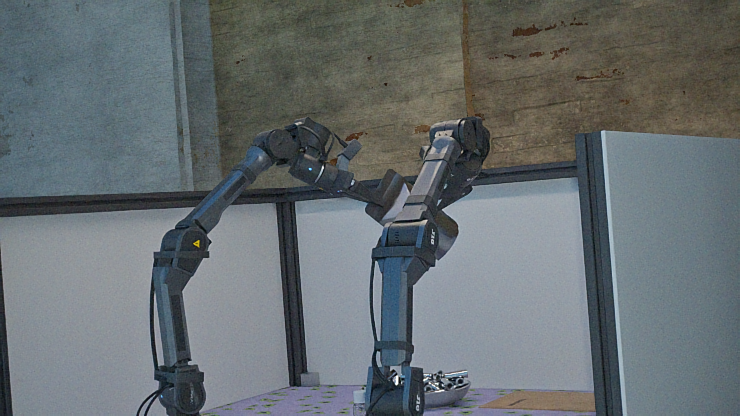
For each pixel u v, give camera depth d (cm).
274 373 310.4
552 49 297.1
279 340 313.3
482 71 309.5
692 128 277.5
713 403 190.3
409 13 331.7
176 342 205.7
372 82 340.4
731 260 206.3
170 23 362.0
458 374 265.9
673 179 179.8
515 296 281.3
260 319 306.7
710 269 194.3
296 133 224.0
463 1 309.3
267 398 297.3
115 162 382.2
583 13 291.7
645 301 164.4
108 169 384.3
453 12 323.1
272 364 309.9
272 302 311.8
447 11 324.3
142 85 372.9
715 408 191.1
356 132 344.6
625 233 159.1
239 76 370.7
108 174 384.4
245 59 369.2
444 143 204.8
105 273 259.2
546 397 265.0
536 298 278.2
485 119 310.1
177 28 363.3
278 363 312.2
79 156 392.4
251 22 366.6
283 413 272.3
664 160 176.5
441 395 259.7
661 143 175.8
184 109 362.9
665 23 279.5
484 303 286.0
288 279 315.6
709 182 197.4
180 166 361.9
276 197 310.0
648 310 165.2
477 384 287.9
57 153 398.6
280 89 361.4
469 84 311.1
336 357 311.5
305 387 311.6
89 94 387.9
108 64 381.8
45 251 244.6
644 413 160.7
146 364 268.5
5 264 235.3
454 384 264.0
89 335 253.7
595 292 156.4
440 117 326.6
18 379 236.1
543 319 277.4
